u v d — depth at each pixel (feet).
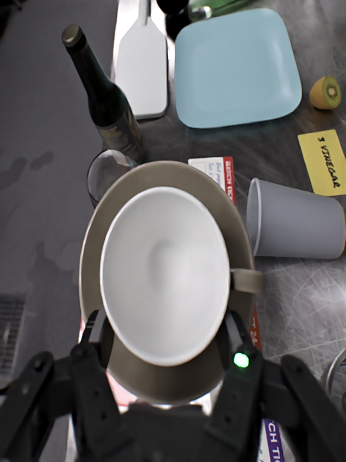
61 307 4.273
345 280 1.070
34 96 6.607
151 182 0.791
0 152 6.097
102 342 0.449
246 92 1.545
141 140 1.460
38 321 4.275
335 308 1.042
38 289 4.498
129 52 1.856
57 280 4.478
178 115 1.543
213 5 1.945
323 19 1.637
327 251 0.998
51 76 6.761
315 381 0.354
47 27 7.739
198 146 1.494
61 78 6.627
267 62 1.595
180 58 1.748
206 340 0.458
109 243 0.526
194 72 1.710
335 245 0.984
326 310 1.046
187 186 0.781
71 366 0.387
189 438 0.296
